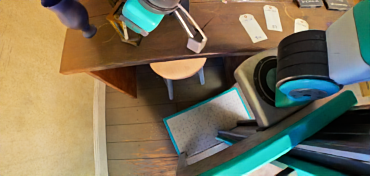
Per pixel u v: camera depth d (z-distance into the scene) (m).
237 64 0.937
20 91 0.490
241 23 0.471
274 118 0.326
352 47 0.151
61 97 0.716
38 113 0.564
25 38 0.519
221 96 1.038
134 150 1.092
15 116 0.460
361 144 0.145
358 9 0.144
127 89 0.990
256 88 0.342
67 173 0.674
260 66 0.356
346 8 0.473
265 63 0.358
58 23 0.712
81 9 0.366
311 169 0.197
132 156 1.081
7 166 0.405
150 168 1.060
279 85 0.265
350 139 0.213
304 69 0.207
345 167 0.155
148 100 1.182
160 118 1.149
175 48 0.450
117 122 1.143
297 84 0.221
